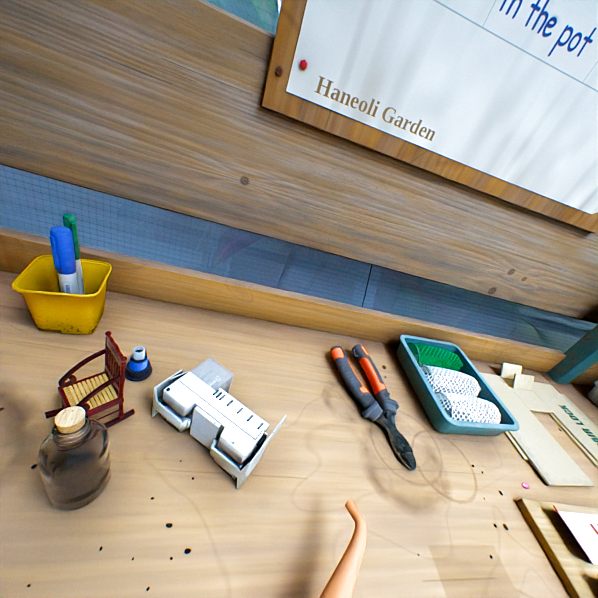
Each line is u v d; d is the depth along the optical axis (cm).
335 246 48.2
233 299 46.3
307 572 24.4
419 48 33.4
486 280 55.5
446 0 31.4
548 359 63.8
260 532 25.5
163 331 40.4
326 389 41.5
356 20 31.5
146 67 32.9
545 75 36.2
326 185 42.3
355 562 21.5
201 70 33.5
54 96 33.7
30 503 22.6
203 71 33.5
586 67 36.2
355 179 42.2
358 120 36.9
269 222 44.7
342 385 43.1
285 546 25.3
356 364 48.0
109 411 29.6
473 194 45.3
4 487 22.9
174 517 24.5
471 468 38.4
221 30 31.7
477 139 39.6
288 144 38.7
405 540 28.8
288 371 41.9
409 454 36.3
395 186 43.3
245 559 23.8
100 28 30.9
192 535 23.9
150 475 26.3
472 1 31.7
